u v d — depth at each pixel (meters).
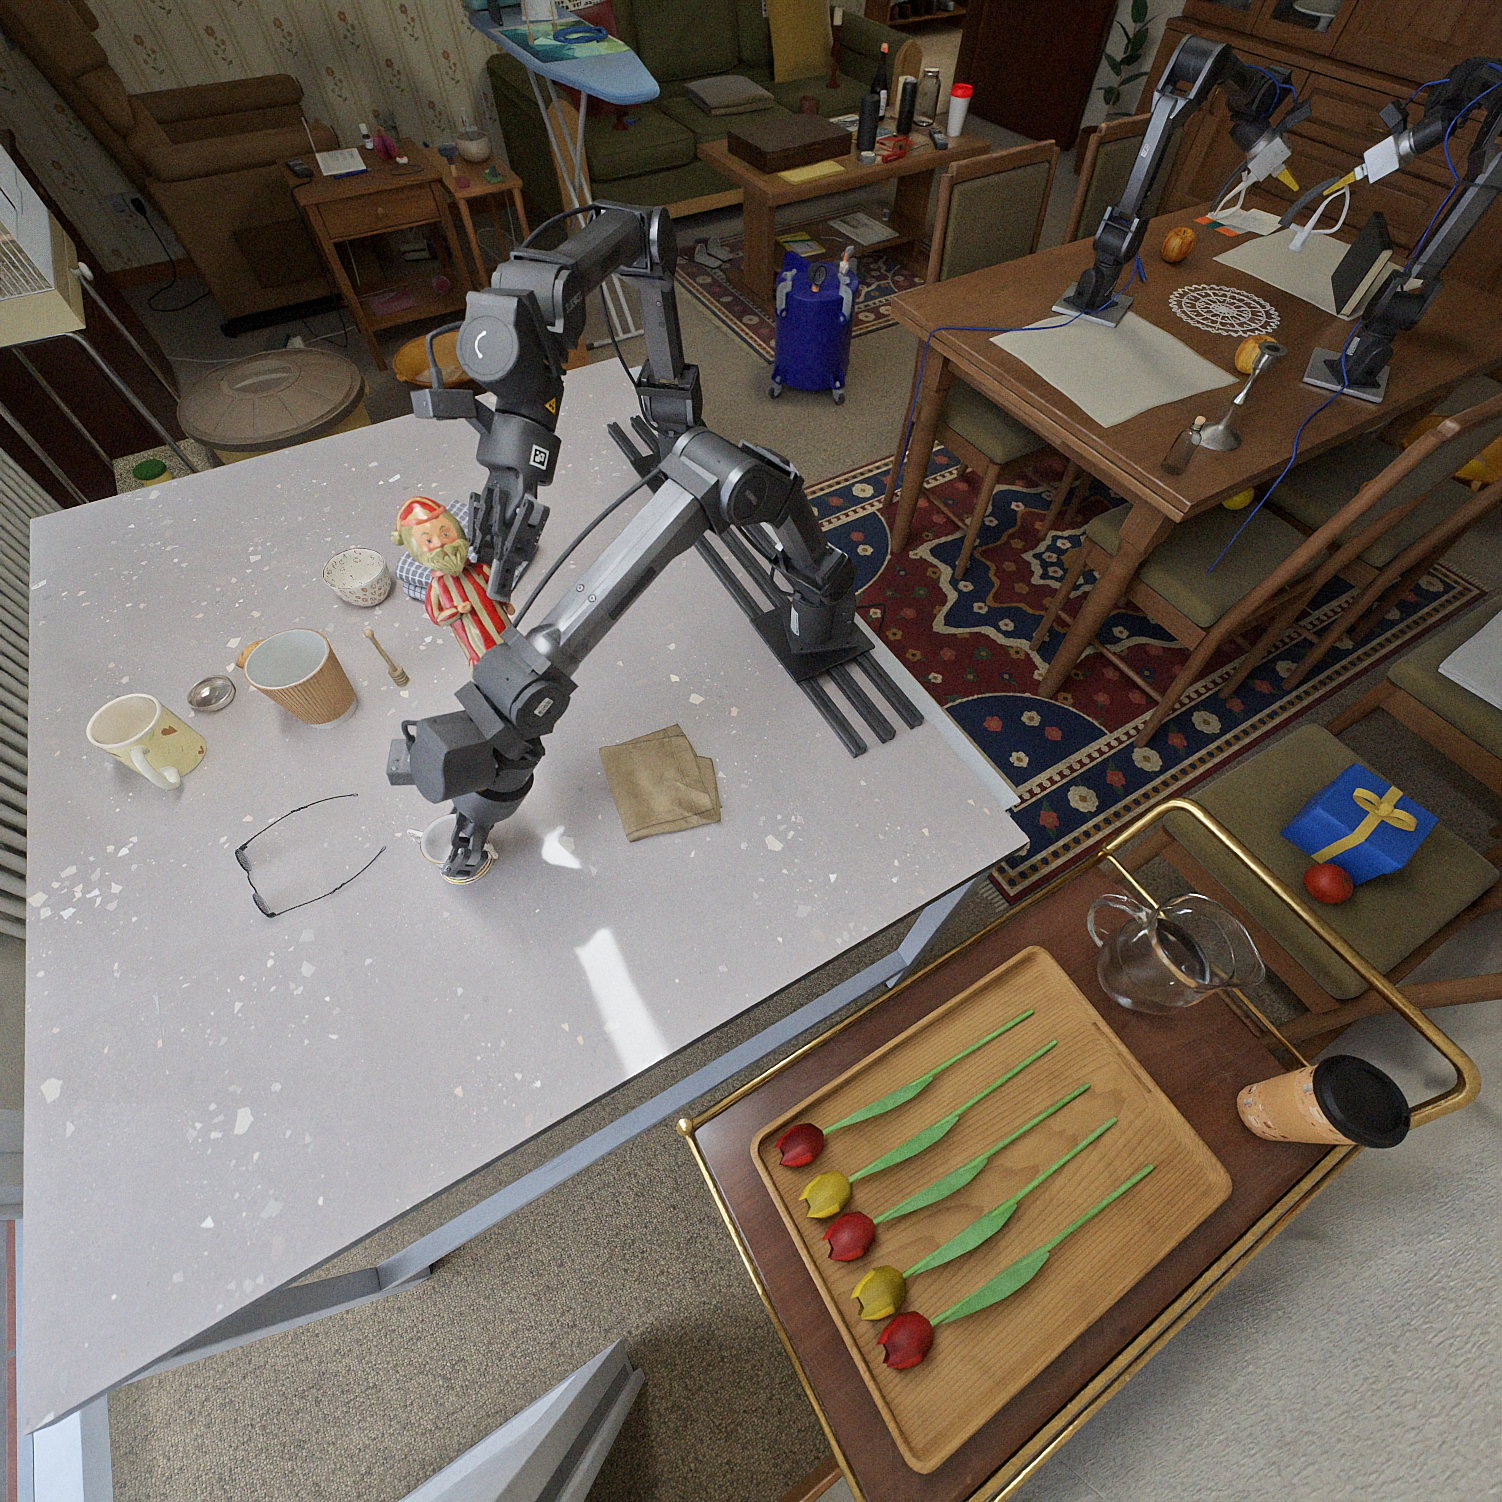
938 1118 0.782
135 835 0.851
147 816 0.865
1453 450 1.149
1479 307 1.627
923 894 0.817
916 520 2.342
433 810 0.873
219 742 0.926
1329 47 2.886
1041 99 4.190
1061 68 4.021
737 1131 0.779
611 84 2.089
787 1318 0.690
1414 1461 0.510
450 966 0.767
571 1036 0.728
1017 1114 0.785
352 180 2.407
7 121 2.699
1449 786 1.794
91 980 0.756
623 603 0.621
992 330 1.550
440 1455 1.101
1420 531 1.622
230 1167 0.662
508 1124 0.683
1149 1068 0.818
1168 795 1.765
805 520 0.759
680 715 0.957
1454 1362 0.563
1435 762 1.835
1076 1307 0.690
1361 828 1.087
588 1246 1.251
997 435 1.813
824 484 2.444
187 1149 0.669
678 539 0.621
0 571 1.511
